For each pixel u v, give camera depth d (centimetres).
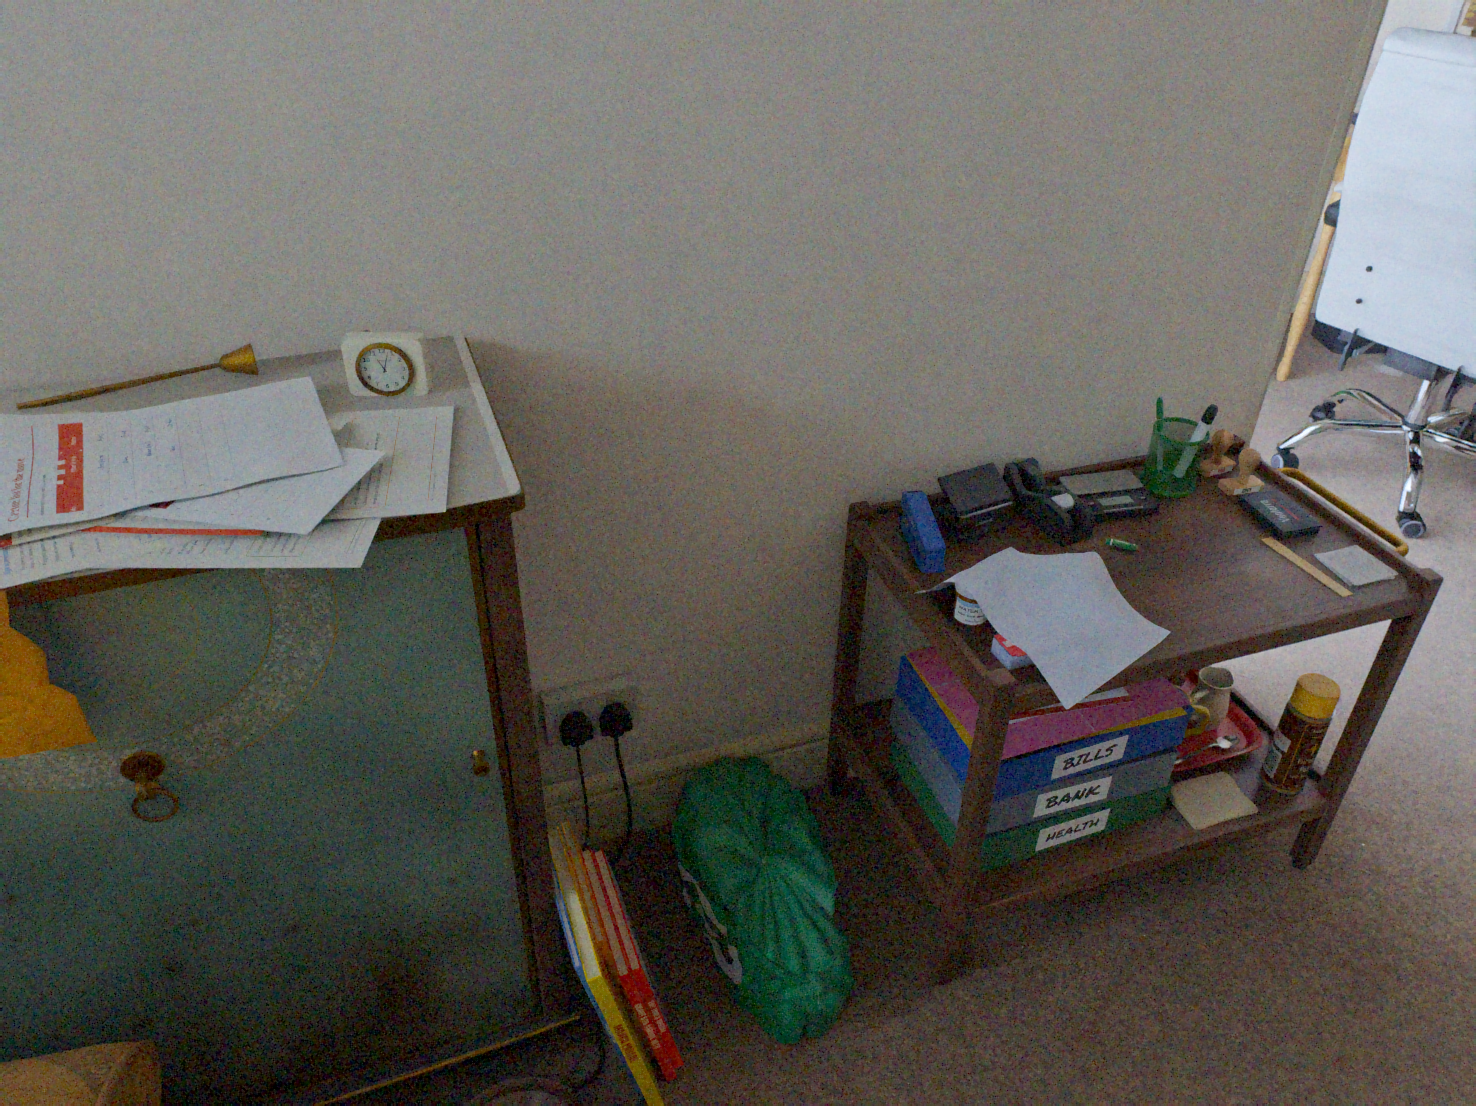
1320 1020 165.9
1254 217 167.9
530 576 159.0
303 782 118.1
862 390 160.9
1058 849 169.6
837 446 164.8
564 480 152.4
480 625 114.6
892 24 133.6
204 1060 135.9
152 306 122.9
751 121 134.2
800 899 161.5
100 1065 102.8
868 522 167.4
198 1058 135.4
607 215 134.5
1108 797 167.3
